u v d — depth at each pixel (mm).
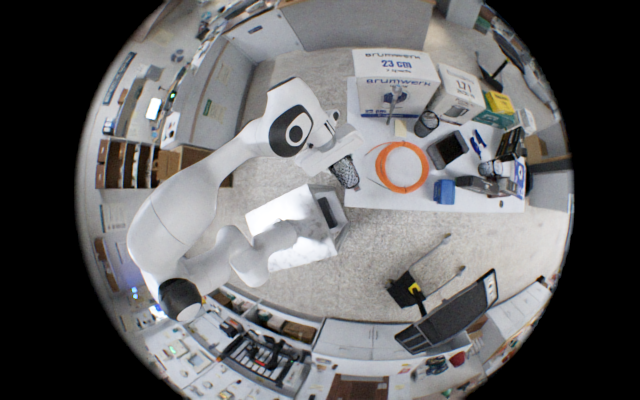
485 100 349
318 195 1361
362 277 1416
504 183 372
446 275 1168
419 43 1013
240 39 1102
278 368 907
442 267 1188
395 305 1316
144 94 1014
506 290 778
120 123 687
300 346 1032
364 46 1325
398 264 1322
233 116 1625
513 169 397
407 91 402
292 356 1020
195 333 970
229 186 1762
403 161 620
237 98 1608
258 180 1703
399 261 1319
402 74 335
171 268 142
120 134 767
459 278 1113
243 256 441
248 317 1390
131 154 1144
